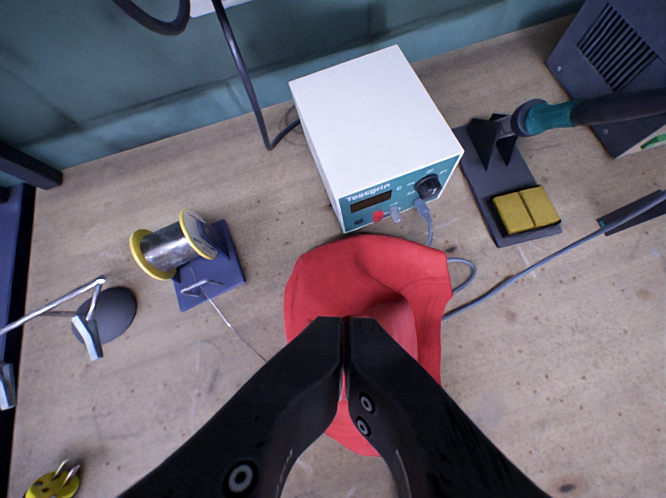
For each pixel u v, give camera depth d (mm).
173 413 273
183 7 134
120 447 267
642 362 255
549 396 252
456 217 315
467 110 361
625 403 246
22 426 280
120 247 337
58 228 353
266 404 57
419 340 261
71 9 243
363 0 307
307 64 356
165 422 271
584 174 319
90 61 282
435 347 251
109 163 381
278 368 67
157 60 300
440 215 317
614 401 247
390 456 66
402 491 60
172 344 294
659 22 248
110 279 325
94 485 258
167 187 360
